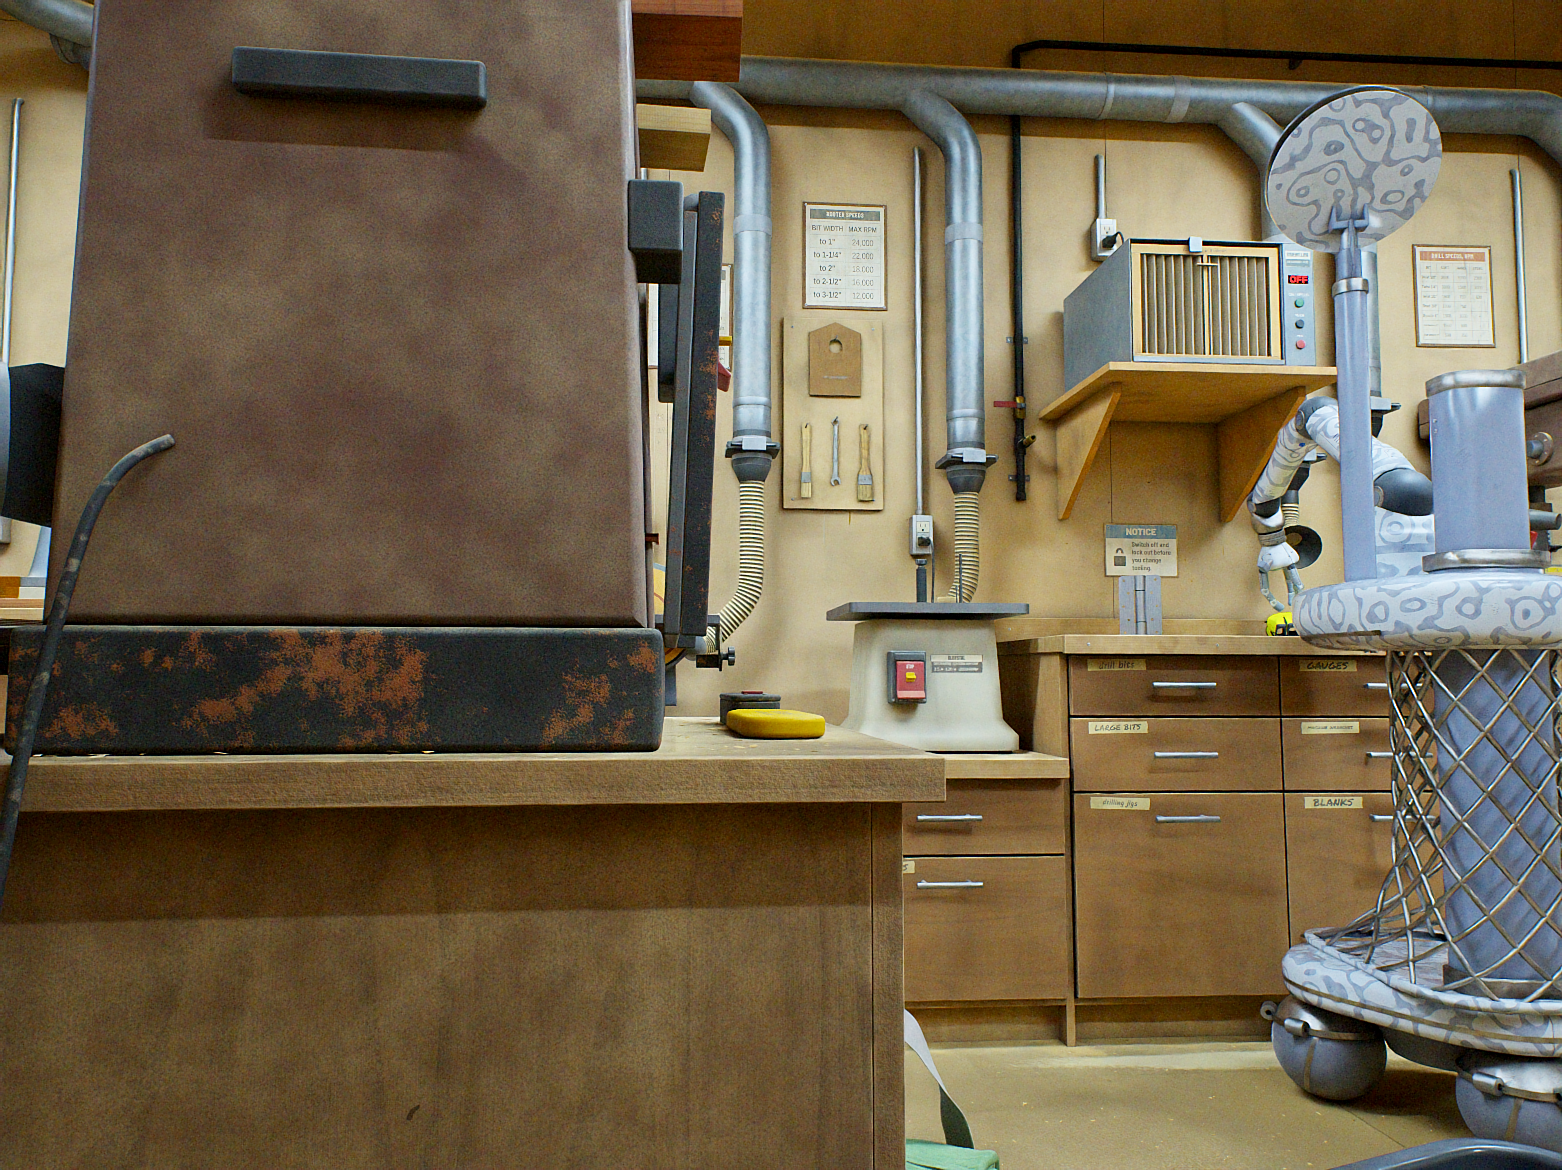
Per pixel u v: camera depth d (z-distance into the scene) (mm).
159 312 639
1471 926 1788
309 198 652
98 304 636
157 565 628
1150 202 3175
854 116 3113
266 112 653
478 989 599
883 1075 615
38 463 642
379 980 595
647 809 615
